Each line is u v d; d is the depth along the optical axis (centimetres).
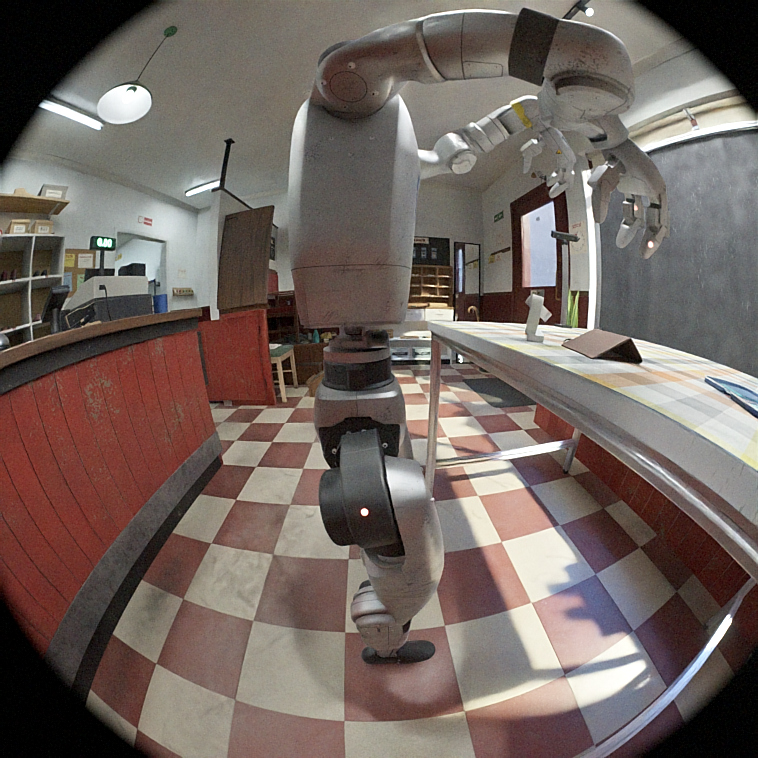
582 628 40.5
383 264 21.9
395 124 16.5
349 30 50.5
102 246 45.1
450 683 34.9
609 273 86.4
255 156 190.5
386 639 33.4
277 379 280.7
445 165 36.8
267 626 49.1
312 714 23.8
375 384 30.3
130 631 23.4
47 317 26.5
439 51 7.1
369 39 6.9
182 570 58.7
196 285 322.7
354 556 81.9
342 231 19.9
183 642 31.9
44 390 23.6
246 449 150.1
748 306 21.9
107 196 103.4
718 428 8.8
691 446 9.5
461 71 8.7
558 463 130.8
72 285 96.0
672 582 36.9
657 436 12.9
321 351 293.3
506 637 46.4
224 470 125.8
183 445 94.4
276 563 74.4
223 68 54.0
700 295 41.9
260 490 114.0
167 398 85.9
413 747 15.8
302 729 18.4
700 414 11.4
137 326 63.3
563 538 79.7
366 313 24.9
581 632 39.3
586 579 57.9
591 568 61.7
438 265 335.9
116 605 27.0
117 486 49.8
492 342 43.8
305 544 85.5
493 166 238.0
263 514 98.2
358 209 19.4
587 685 20.7
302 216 19.0
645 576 46.9
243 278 188.4
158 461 75.4
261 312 198.9
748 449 5.2
